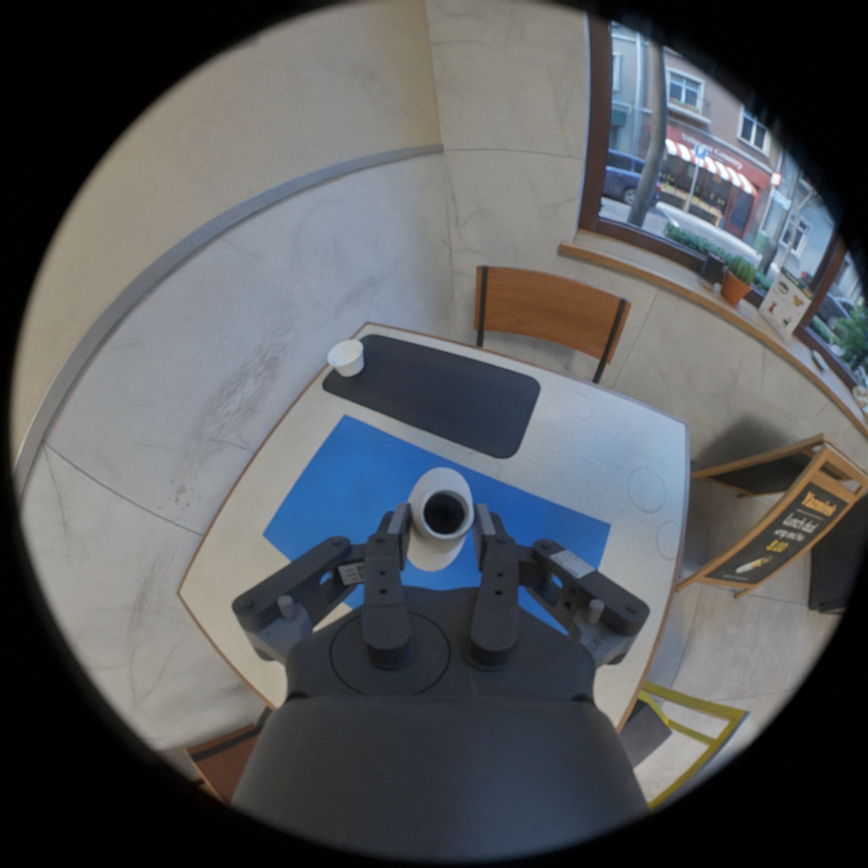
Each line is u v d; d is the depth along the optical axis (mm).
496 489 370
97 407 155
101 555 155
